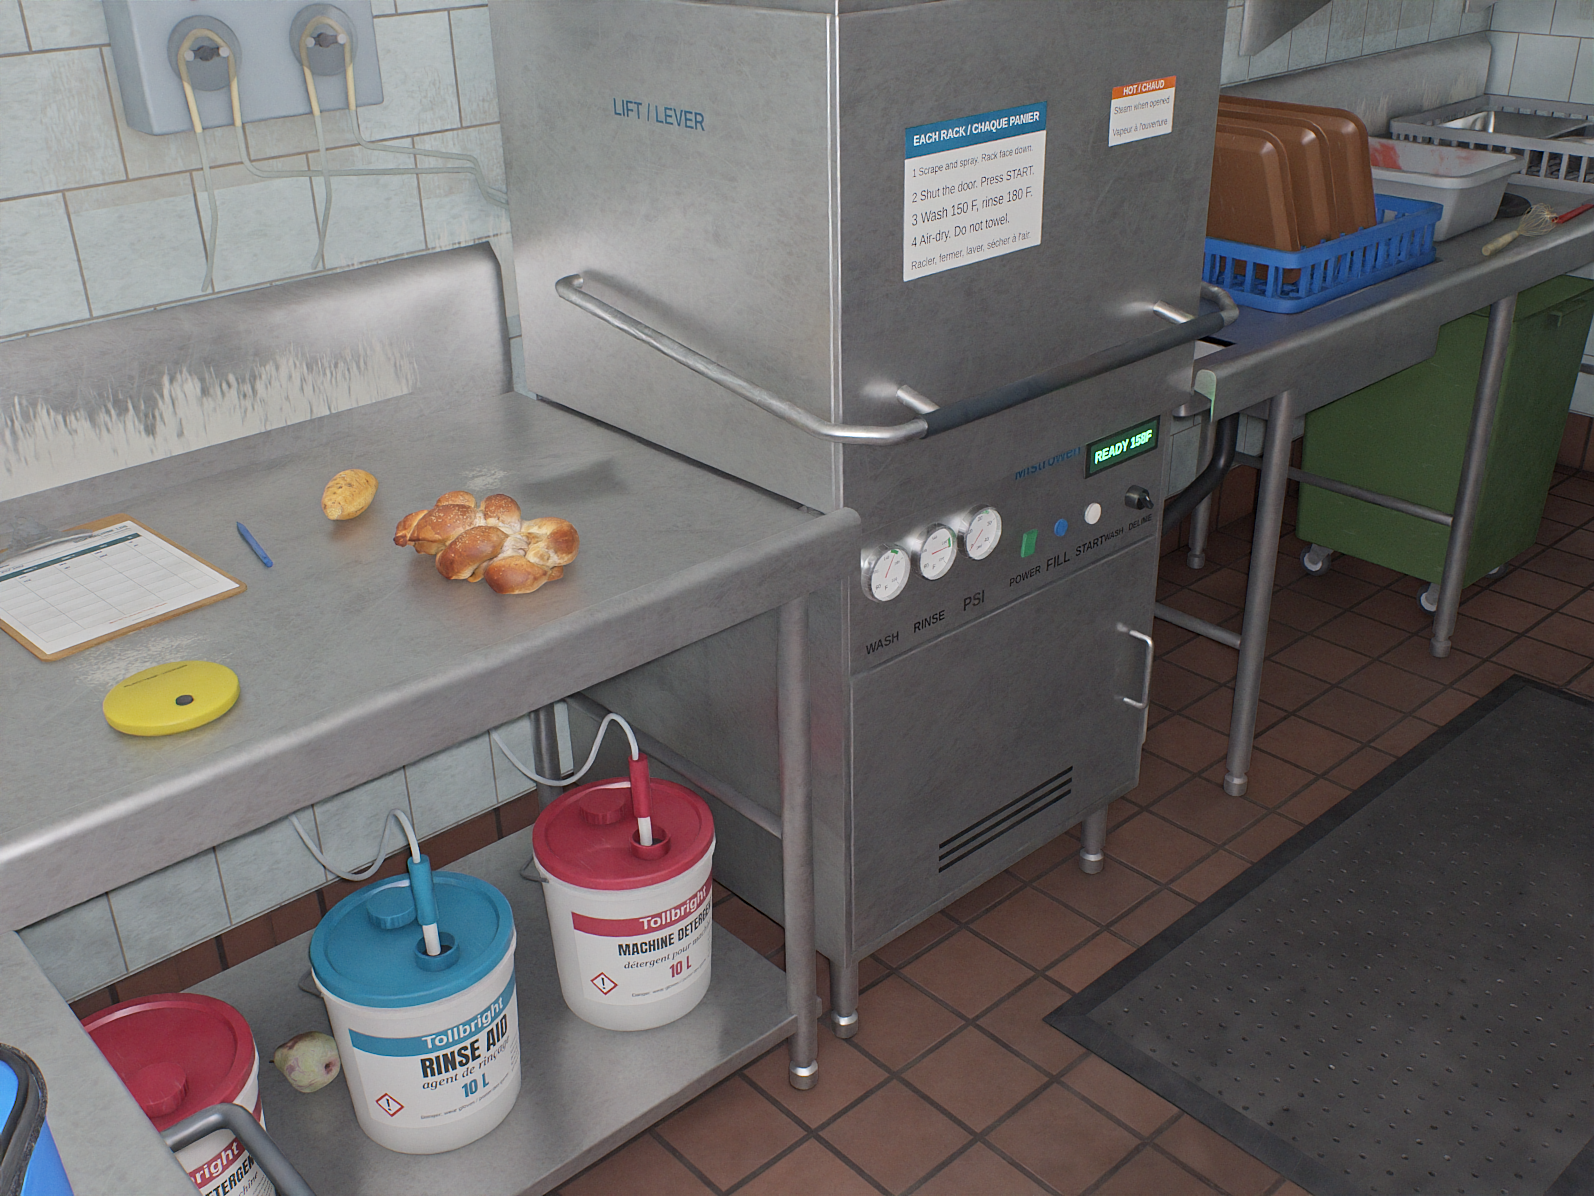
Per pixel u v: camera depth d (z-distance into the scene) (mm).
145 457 1968
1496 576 3573
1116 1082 2197
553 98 2005
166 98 1792
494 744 2542
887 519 1891
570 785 2675
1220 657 3291
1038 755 2322
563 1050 2083
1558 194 3298
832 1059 2251
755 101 1717
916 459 1891
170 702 1466
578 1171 1930
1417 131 3520
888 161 1699
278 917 2357
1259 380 2300
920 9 1659
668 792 2166
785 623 1864
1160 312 2116
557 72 1980
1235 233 2658
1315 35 3478
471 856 2482
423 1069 1853
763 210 1765
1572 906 2504
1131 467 2245
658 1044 2089
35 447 1875
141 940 2221
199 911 2270
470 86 2138
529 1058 2071
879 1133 2122
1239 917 2500
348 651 1587
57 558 1800
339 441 2137
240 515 1913
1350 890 2555
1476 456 3063
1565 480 4103
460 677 1488
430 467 2041
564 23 1936
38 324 1861
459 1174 1895
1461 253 2885
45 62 1775
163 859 1336
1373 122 3706
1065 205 1926
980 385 1928
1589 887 2547
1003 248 1873
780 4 1680
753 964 2230
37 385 1853
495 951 1859
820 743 2040
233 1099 1670
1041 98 1833
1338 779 2867
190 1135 975
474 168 2183
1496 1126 2092
